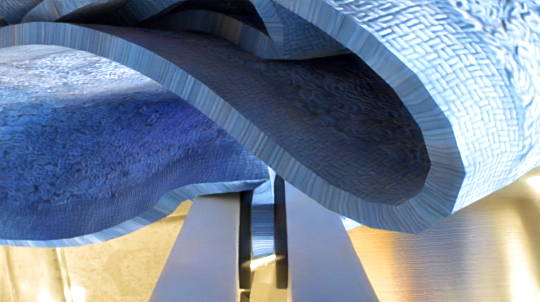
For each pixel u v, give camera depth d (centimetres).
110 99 20.3
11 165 19.4
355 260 14.7
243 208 16.7
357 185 10.1
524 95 9.0
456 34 8.7
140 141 19.5
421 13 8.7
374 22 8.5
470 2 9.0
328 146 10.8
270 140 10.6
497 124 8.8
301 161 10.4
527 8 9.4
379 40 8.4
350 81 12.6
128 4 14.5
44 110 19.8
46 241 18.4
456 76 8.5
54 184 19.2
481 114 8.6
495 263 35.1
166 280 14.2
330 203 10.2
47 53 14.7
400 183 10.1
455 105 8.4
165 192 16.9
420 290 35.4
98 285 69.6
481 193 9.2
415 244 36.0
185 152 17.5
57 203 18.9
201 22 14.6
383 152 10.9
